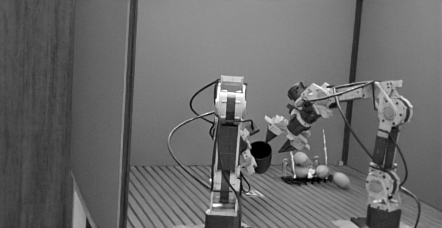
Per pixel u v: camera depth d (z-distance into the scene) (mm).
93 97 2153
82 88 2405
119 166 1714
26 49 2741
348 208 2400
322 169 2737
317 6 2959
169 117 2827
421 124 2578
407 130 2663
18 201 2826
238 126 1928
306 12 2947
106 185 1891
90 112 2209
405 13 2691
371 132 2911
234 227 1938
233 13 2845
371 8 2931
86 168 2271
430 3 2540
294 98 2303
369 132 2927
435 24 2510
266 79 2937
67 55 2798
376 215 2092
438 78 2487
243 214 2268
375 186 2101
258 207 2335
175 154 2860
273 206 2361
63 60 2796
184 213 2236
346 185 2657
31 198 2840
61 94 2814
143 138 2807
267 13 2892
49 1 2741
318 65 3003
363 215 2326
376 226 2094
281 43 2933
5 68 2728
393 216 2095
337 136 3087
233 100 1891
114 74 1807
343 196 2557
